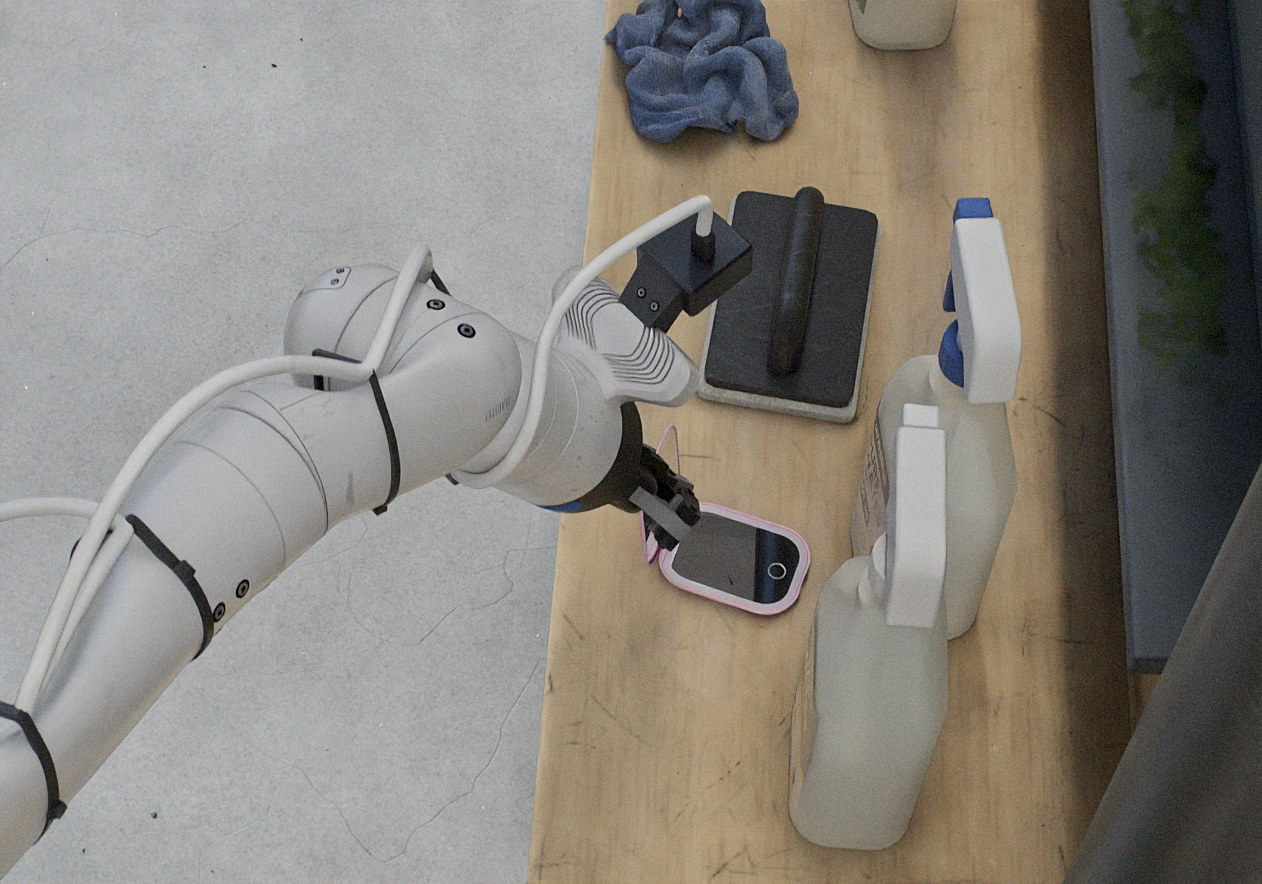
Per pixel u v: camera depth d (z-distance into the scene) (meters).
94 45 2.471
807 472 1.491
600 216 1.592
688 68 1.628
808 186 1.540
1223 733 0.847
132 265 2.322
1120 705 1.415
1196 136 1.271
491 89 2.470
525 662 2.112
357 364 1.035
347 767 2.049
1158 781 0.899
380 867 2.001
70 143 2.400
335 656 2.105
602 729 1.388
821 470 1.493
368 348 1.078
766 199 1.583
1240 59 1.278
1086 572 1.463
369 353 1.046
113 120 2.419
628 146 1.626
